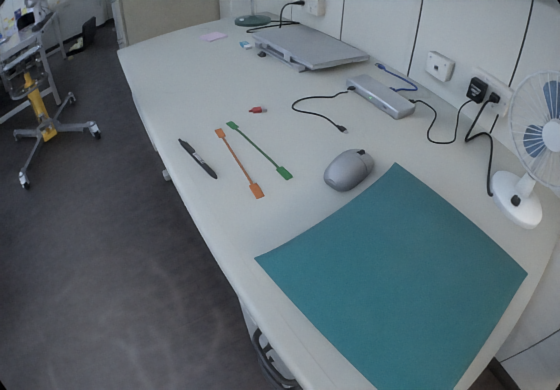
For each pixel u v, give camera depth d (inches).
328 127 23.88
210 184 19.63
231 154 21.57
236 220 17.77
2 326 33.75
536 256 15.45
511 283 12.04
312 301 12.72
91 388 31.30
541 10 13.37
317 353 12.68
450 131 24.50
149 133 26.47
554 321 21.46
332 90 27.99
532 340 25.02
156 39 40.18
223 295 44.39
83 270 45.26
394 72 31.92
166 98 27.12
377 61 33.77
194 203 18.56
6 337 32.54
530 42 16.33
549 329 22.22
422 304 11.24
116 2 53.64
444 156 22.07
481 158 22.20
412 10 26.17
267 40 33.20
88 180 60.16
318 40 33.82
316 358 12.51
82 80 98.03
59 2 125.72
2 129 79.86
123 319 40.24
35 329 35.67
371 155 21.77
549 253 15.48
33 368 30.46
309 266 13.53
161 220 53.48
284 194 19.14
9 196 56.27
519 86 14.49
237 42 36.87
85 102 84.81
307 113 25.11
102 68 103.85
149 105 26.40
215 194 19.07
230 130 23.46
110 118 76.73
